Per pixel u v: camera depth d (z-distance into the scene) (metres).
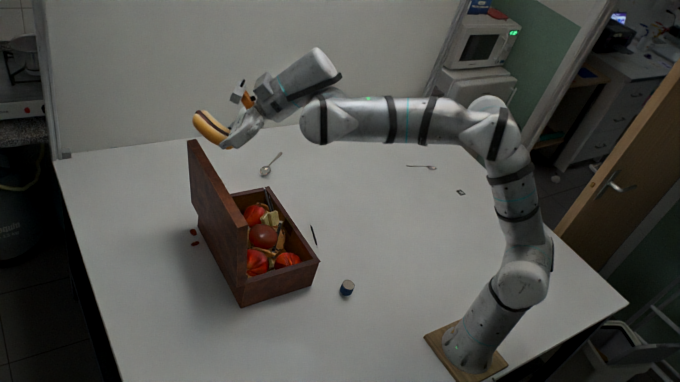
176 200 1.743
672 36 4.468
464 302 1.714
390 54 2.278
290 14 1.875
